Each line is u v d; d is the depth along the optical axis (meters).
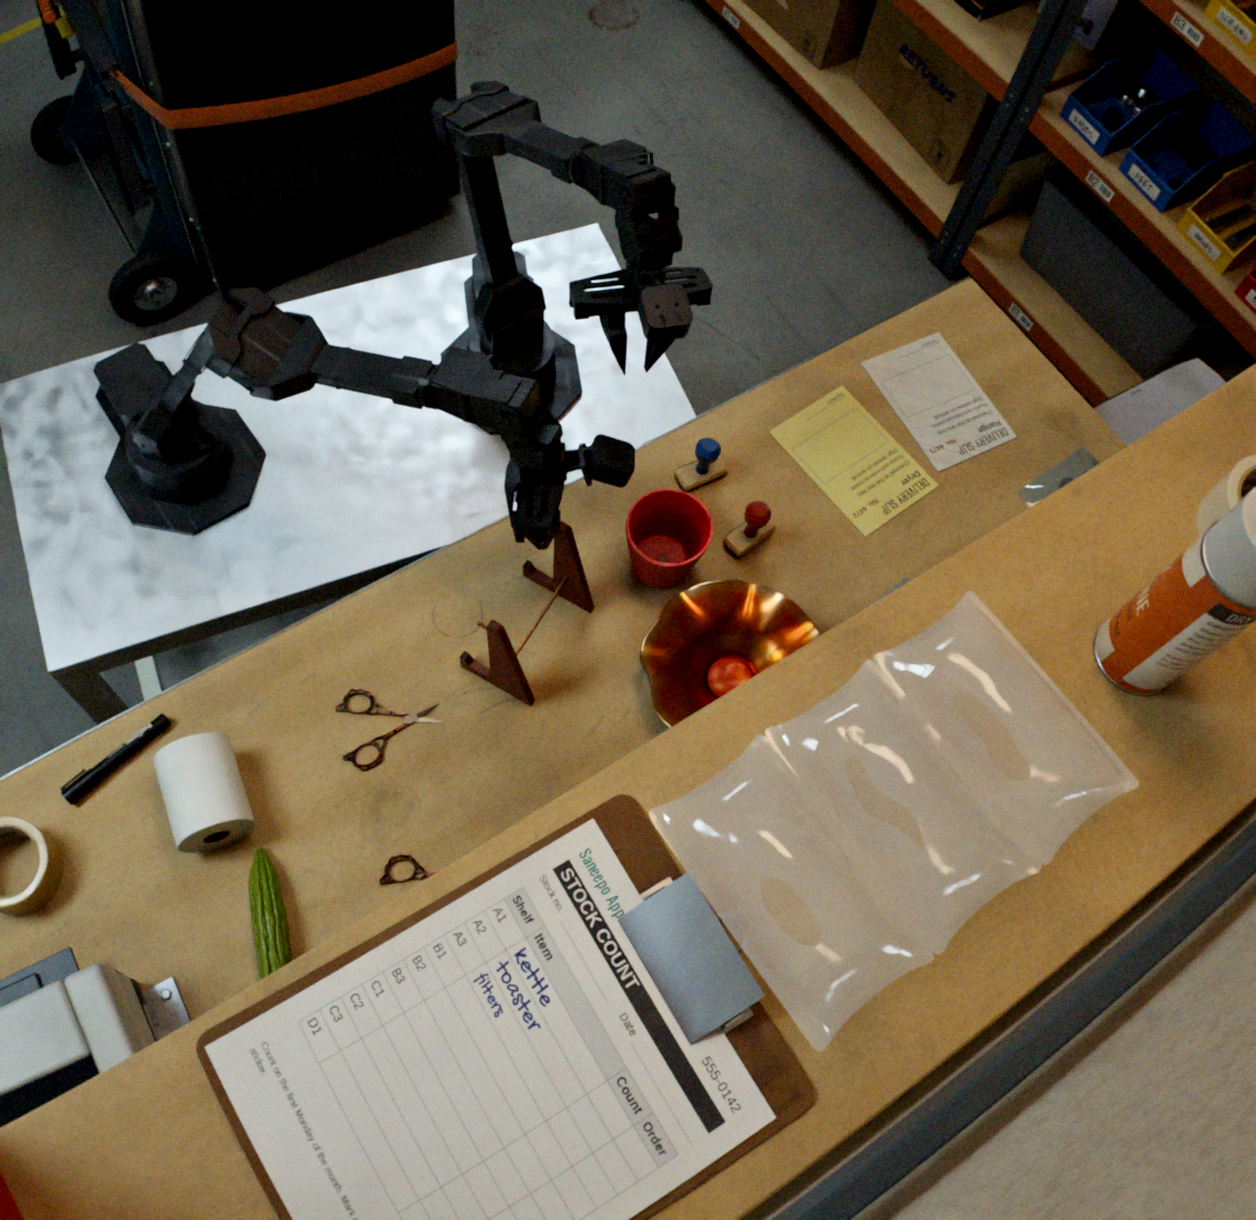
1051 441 1.574
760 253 2.866
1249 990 0.447
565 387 1.656
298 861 1.229
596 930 0.716
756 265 2.848
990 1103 0.508
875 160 2.915
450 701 1.325
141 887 1.200
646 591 1.412
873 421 1.557
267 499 1.539
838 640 0.827
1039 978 0.733
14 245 2.670
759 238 2.888
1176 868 0.776
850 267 2.874
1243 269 2.247
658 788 0.766
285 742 1.285
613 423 1.647
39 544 1.478
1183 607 0.732
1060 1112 0.481
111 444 1.554
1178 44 2.579
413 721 1.306
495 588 1.395
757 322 2.768
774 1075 0.690
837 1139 0.680
